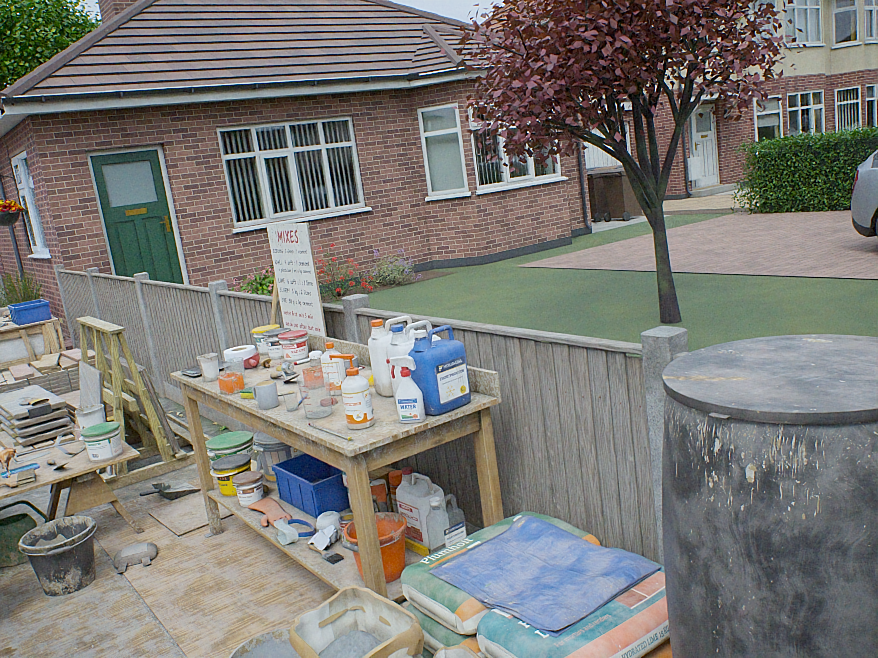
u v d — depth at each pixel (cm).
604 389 257.8
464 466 336.0
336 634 237.4
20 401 583.7
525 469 302.2
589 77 575.7
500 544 247.7
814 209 1382.2
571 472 280.8
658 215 707.1
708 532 142.9
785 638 135.8
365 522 255.8
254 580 350.6
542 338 275.1
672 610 160.6
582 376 264.9
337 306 399.3
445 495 354.1
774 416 130.4
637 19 600.6
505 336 294.2
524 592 221.3
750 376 150.5
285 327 418.6
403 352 277.9
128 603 345.6
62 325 1103.3
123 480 492.3
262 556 372.5
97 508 463.0
